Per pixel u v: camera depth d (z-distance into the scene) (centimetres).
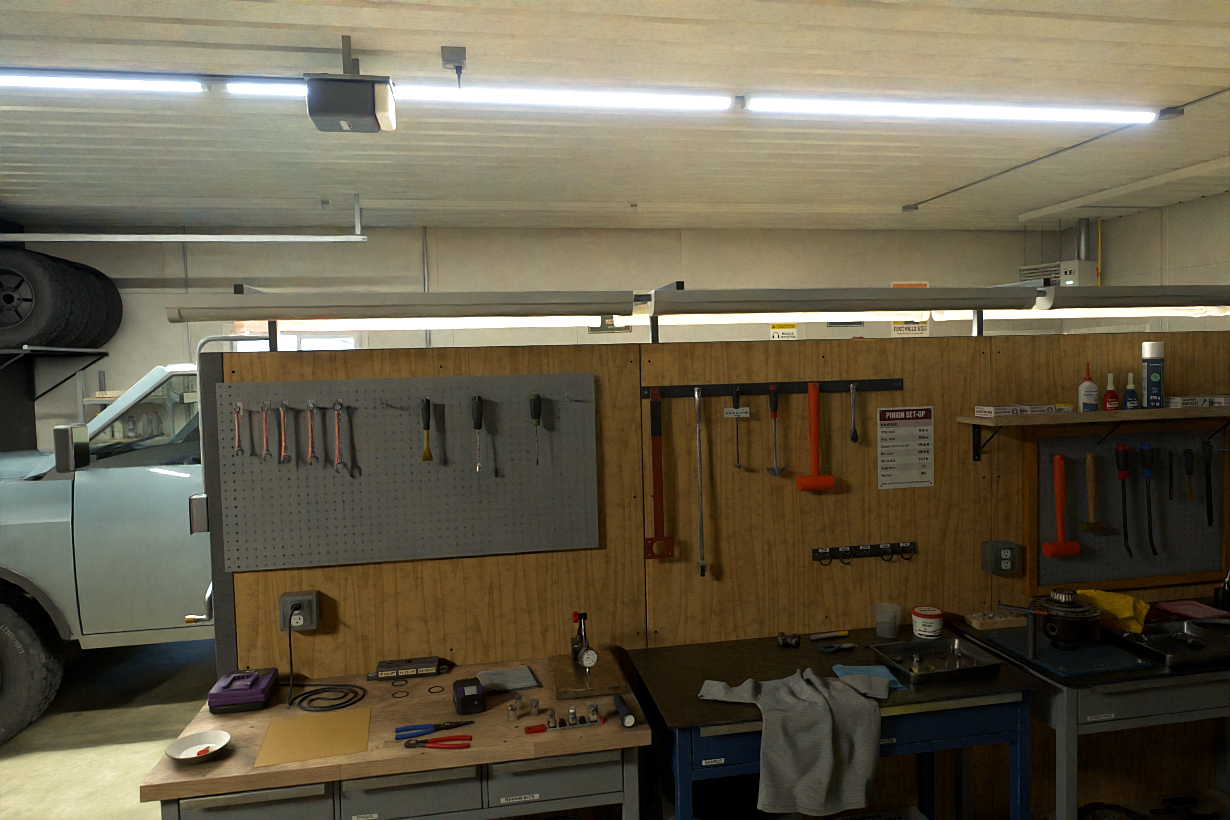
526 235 771.0
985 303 241.1
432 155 501.0
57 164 502.4
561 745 195.6
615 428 252.4
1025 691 222.4
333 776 186.1
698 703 214.2
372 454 237.1
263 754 191.8
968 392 274.0
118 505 380.5
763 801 204.8
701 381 256.8
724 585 261.2
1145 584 286.3
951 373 272.5
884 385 267.5
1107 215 786.5
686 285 801.8
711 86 389.6
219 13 296.4
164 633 389.9
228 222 704.0
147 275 712.5
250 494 231.5
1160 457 286.3
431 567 244.0
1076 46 350.1
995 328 865.9
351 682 234.9
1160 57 365.9
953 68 373.0
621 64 358.2
